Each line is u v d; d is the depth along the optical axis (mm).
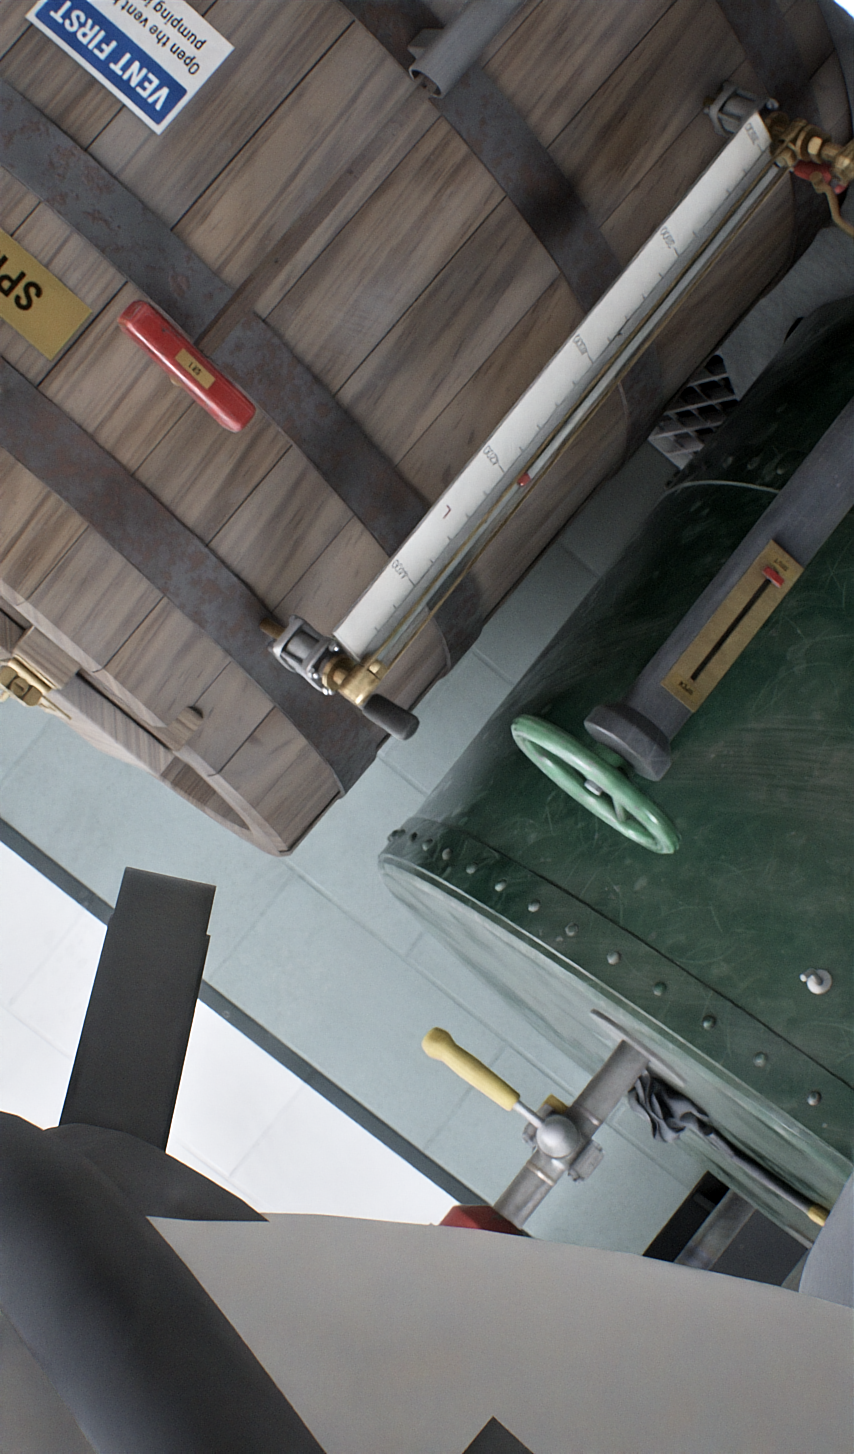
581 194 2358
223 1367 66
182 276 2156
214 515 2253
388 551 2414
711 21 2364
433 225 2268
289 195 2184
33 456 2139
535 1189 2658
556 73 2281
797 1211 3273
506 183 2291
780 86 2470
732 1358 79
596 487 2929
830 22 2461
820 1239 123
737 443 3007
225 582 2286
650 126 2375
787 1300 84
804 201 2659
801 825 2559
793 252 2768
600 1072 2685
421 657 2612
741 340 3436
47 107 2092
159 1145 99
